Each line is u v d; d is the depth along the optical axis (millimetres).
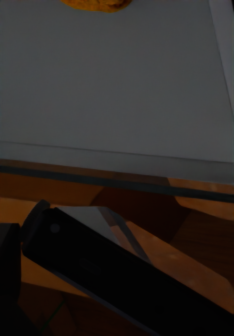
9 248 168
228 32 334
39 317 2564
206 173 409
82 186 1556
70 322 2720
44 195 1574
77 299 2613
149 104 394
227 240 1935
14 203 1615
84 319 2684
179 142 400
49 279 1751
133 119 409
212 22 336
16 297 182
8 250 167
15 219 1657
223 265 2014
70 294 2618
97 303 2551
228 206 1296
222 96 362
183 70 365
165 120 395
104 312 2565
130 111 406
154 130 405
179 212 1820
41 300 2543
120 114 412
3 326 113
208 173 408
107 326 2621
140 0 351
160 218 1739
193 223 1967
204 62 354
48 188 1596
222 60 346
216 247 1980
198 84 365
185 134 394
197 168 410
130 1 337
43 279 1769
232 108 362
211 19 336
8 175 1713
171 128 397
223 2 325
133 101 399
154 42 363
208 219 1922
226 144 382
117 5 339
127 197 1604
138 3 353
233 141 377
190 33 347
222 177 404
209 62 352
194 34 346
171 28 352
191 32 347
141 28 362
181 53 358
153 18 354
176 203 1803
